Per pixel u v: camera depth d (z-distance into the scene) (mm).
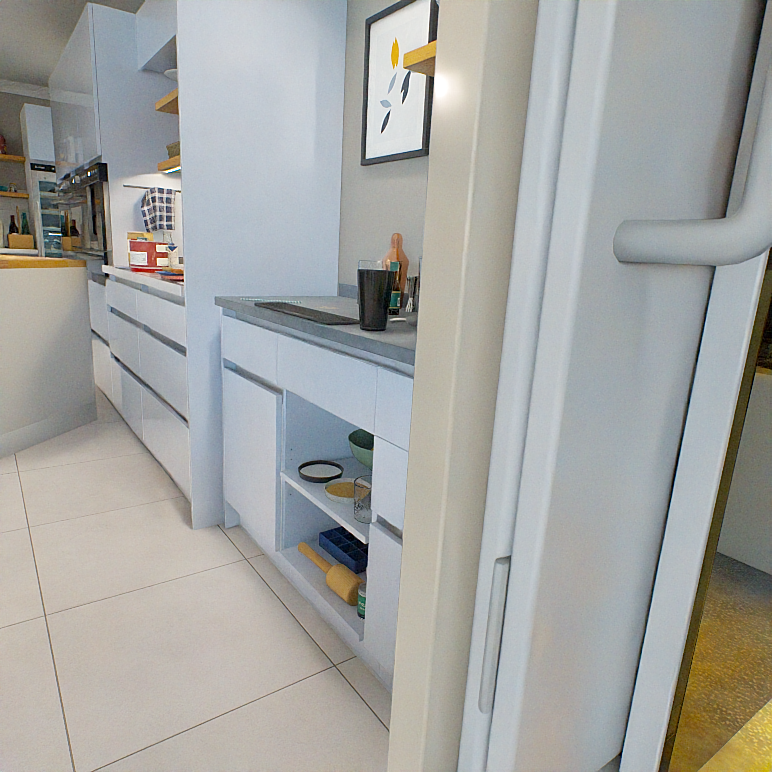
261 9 1829
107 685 1355
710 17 135
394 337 1193
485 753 175
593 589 166
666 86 132
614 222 132
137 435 3065
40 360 2854
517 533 151
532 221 137
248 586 1779
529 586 149
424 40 1666
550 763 176
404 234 1853
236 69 1826
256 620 1619
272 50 1878
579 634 168
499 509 156
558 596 156
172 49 2624
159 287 2120
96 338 3513
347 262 2155
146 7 2696
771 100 105
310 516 1778
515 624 155
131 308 2607
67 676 1376
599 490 155
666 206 143
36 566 1827
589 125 122
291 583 1803
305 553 1658
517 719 159
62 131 3845
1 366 2626
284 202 2022
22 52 4487
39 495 2322
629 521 170
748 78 152
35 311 2792
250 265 2002
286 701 1336
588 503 154
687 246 120
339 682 1404
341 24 1995
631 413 156
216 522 2156
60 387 3009
